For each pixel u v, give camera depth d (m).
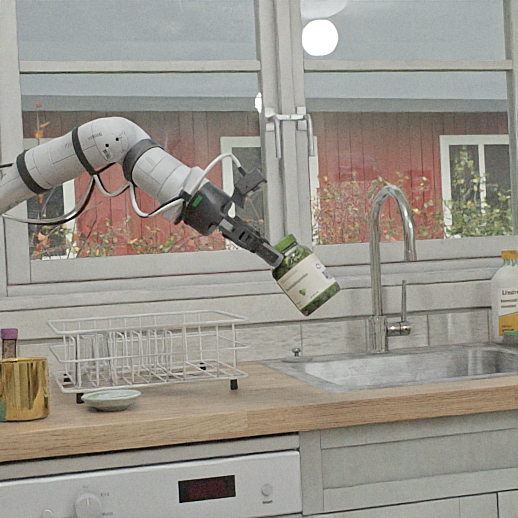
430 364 2.228
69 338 1.977
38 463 1.534
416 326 2.359
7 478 1.523
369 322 2.243
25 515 1.523
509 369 2.166
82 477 1.545
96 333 1.756
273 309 2.262
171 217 1.540
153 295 2.188
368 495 1.702
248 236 1.562
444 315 2.377
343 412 1.647
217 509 1.600
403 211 2.065
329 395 1.715
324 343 2.300
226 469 1.604
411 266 2.458
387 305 2.333
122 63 2.325
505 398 1.723
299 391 1.775
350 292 2.309
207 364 2.037
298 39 2.431
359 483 1.706
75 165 1.618
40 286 2.229
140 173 1.591
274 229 2.418
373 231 2.234
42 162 1.633
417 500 1.725
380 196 2.176
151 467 1.575
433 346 2.323
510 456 1.780
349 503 1.693
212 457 1.621
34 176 1.642
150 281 2.292
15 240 2.262
